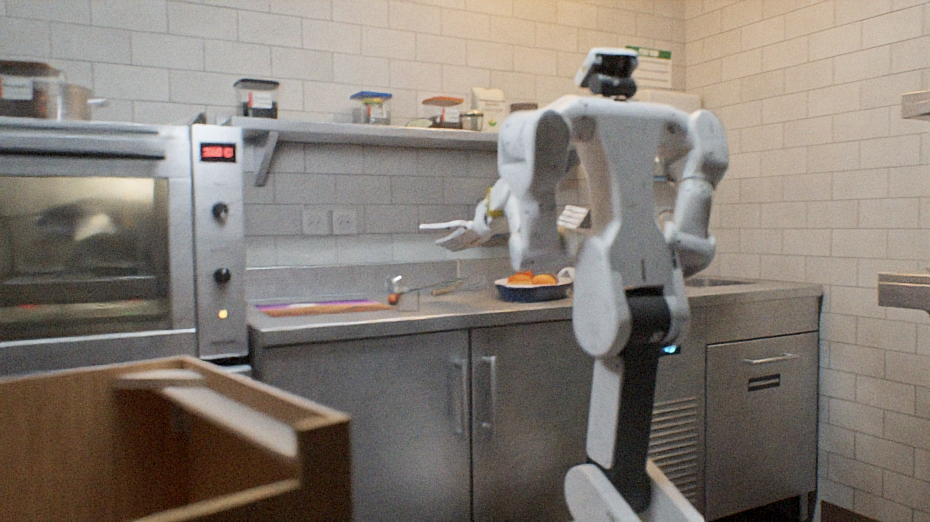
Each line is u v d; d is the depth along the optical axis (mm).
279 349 1619
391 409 1757
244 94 2201
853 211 2425
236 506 842
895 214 2300
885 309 2339
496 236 2531
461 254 2588
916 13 2221
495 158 2641
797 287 2457
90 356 1503
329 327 1661
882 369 2355
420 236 2507
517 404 1935
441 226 1975
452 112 2374
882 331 2350
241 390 1173
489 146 2476
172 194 1568
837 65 2459
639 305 1541
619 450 1596
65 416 1248
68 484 1255
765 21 2711
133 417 1323
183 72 2115
